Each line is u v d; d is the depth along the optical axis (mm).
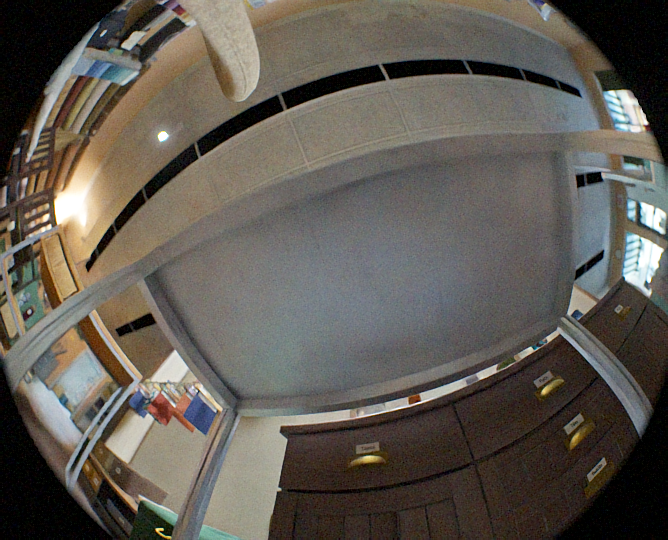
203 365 429
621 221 1580
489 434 298
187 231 291
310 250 336
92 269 2843
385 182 294
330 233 325
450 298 358
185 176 2225
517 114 1682
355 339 395
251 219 283
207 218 283
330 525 221
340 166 255
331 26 1435
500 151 226
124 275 279
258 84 1802
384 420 454
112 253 2669
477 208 298
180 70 1464
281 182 264
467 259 330
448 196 295
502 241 314
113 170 2083
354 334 391
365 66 1662
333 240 329
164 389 957
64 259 456
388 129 2008
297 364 425
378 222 316
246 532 359
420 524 176
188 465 727
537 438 212
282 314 381
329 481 333
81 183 1819
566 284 301
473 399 404
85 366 3763
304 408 430
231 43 182
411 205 304
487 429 312
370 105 1908
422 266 338
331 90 1791
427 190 294
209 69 1636
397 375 430
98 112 869
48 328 88
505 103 1654
